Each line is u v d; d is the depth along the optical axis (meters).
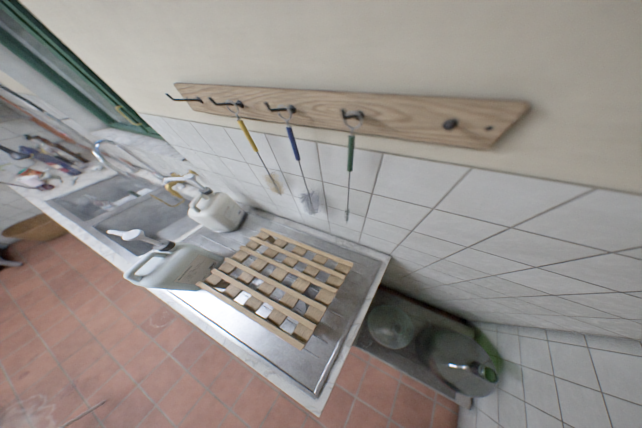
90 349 1.202
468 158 0.274
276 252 0.671
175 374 1.093
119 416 0.976
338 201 0.553
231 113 0.385
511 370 0.805
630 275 0.332
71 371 1.122
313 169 0.463
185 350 1.178
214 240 0.852
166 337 1.235
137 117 0.891
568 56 0.159
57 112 1.036
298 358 0.523
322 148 0.383
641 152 0.191
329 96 0.262
